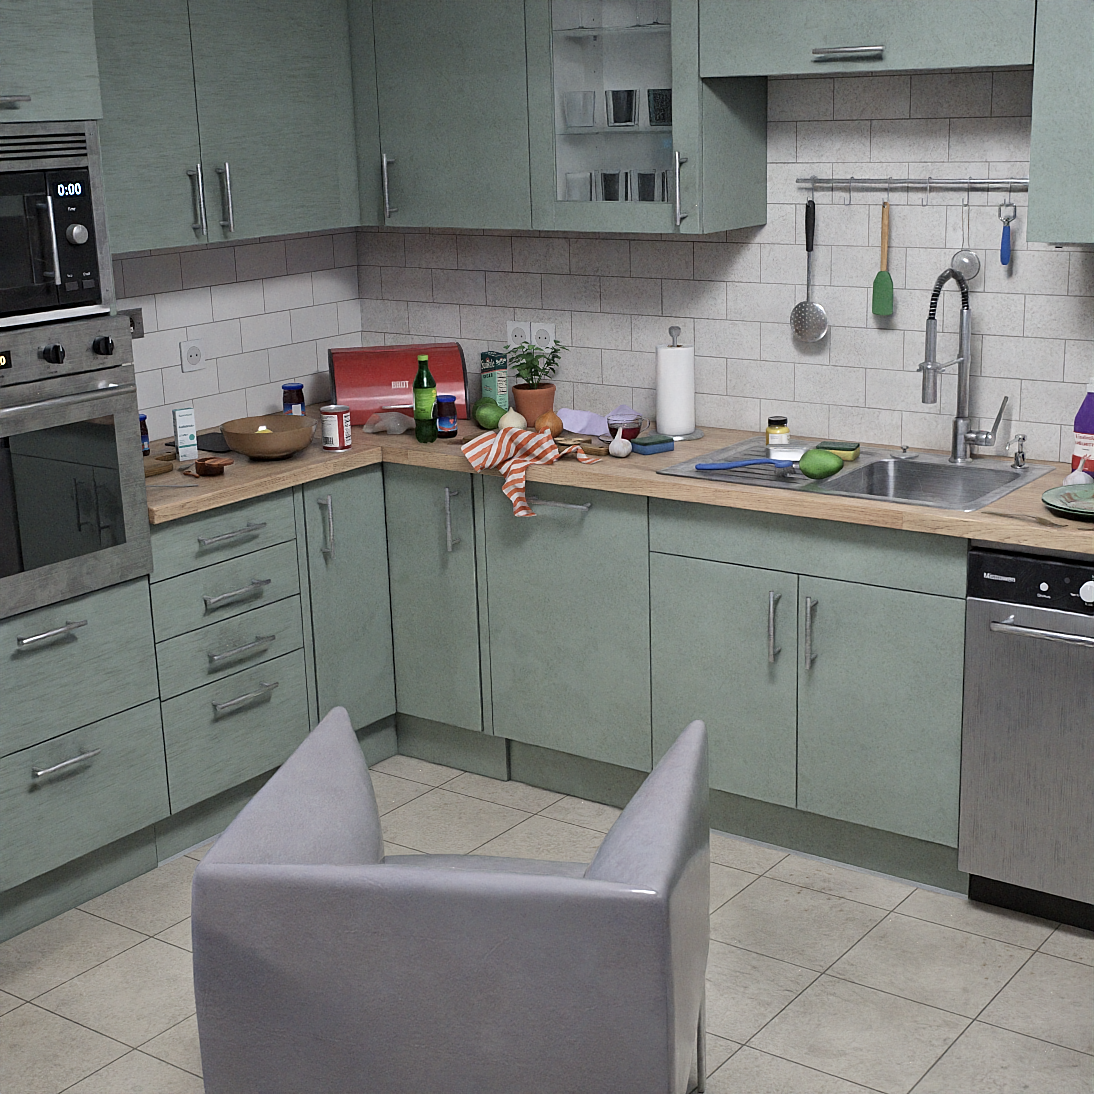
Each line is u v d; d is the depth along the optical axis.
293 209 4.483
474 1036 2.437
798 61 3.832
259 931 2.462
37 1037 3.418
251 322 4.866
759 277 4.389
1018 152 3.923
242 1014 2.501
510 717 4.468
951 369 4.137
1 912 3.794
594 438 4.480
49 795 3.777
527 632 4.366
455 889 2.399
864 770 3.867
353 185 4.664
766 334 4.414
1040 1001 3.433
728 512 3.924
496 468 4.251
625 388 4.713
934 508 3.635
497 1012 2.420
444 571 4.488
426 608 4.556
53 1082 3.260
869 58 3.733
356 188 4.675
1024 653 3.558
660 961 2.366
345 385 4.748
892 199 4.128
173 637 4.017
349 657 4.524
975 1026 3.350
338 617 4.468
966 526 3.541
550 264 4.767
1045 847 3.631
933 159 4.045
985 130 3.956
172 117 4.119
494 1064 2.443
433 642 4.570
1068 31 3.473
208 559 4.068
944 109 4.002
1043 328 3.981
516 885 2.387
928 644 3.700
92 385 3.697
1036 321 3.987
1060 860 3.618
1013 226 3.968
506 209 4.402
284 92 4.404
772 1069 3.223
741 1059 3.259
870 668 3.798
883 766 3.836
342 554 4.449
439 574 4.501
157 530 3.928
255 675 4.247
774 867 4.050
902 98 4.056
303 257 5.001
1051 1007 3.410
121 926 3.864
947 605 3.652
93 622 3.812
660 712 4.172
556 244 4.739
